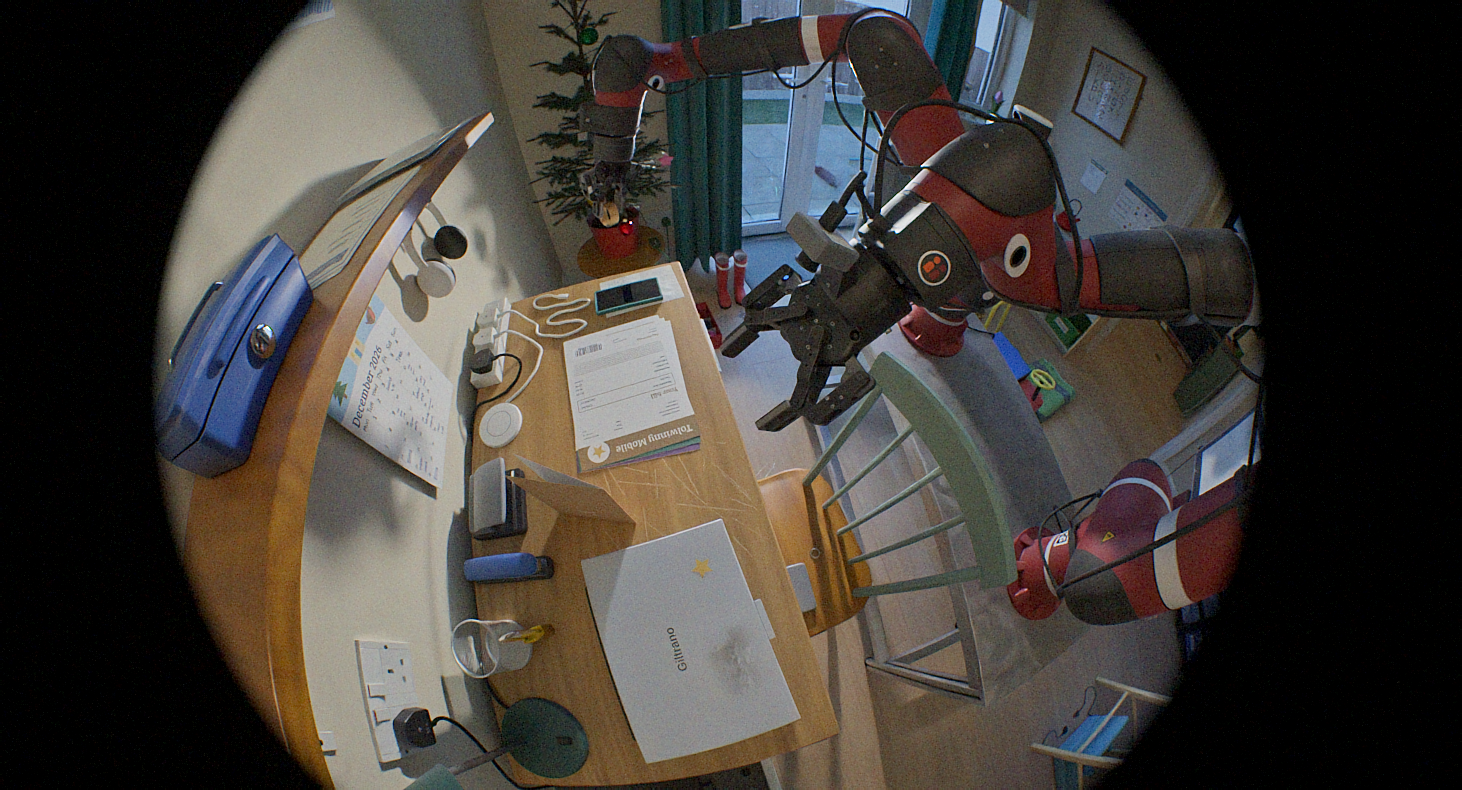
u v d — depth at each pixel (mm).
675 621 424
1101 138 966
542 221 1536
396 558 324
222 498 70
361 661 186
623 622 422
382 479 346
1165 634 540
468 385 658
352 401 306
